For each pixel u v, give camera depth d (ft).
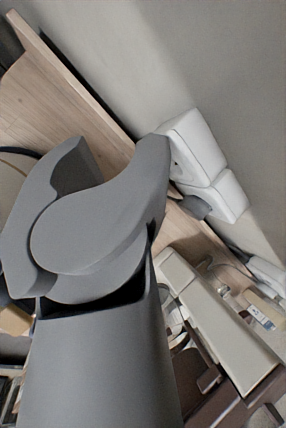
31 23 0.696
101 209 0.221
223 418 0.633
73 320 0.171
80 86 0.708
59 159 0.306
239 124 0.372
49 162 0.302
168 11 0.282
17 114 0.803
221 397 0.666
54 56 0.644
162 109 0.538
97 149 0.999
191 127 0.428
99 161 1.028
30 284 0.172
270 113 0.303
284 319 2.021
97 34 0.459
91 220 0.212
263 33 0.221
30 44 0.629
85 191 0.244
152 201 0.228
